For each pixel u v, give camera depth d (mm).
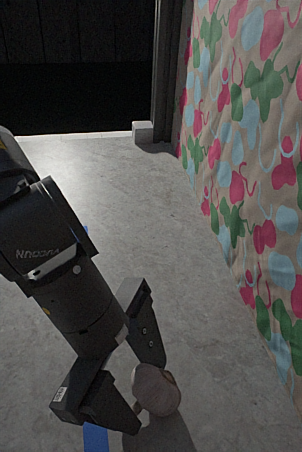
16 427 421
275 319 467
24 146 851
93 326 346
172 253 621
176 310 539
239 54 501
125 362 479
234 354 492
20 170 329
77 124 2722
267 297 482
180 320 527
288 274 428
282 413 441
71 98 3034
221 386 461
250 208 506
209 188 655
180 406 442
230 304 550
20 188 307
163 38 745
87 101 3005
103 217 682
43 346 492
